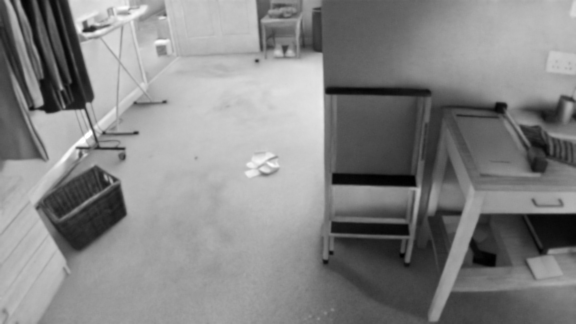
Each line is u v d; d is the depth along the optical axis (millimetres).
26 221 1368
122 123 3046
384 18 1214
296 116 2925
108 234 1915
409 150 1503
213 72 3909
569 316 1272
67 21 1820
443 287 1245
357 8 1209
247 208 2047
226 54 4418
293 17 3934
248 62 4100
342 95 1406
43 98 1806
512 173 957
